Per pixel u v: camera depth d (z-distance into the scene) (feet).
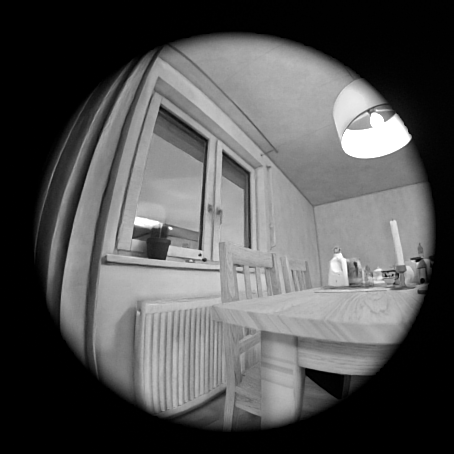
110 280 2.328
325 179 9.001
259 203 6.632
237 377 1.639
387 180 8.649
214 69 3.974
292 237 8.167
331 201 11.609
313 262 10.331
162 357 2.282
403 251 8.523
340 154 7.026
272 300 1.277
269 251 6.156
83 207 1.543
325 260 11.207
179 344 2.542
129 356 2.297
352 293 1.593
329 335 0.607
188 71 3.995
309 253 9.944
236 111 5.272
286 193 8.496
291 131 6.008
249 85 4.416
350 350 0.796
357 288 1.965
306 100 4.769
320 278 11.132
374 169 7.827
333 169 8.103
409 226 8.519
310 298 1.355
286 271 3.339
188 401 2.405
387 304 0.832
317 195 10.821
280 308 0.929
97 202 1.747
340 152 6.906
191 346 2.691
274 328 0.748
